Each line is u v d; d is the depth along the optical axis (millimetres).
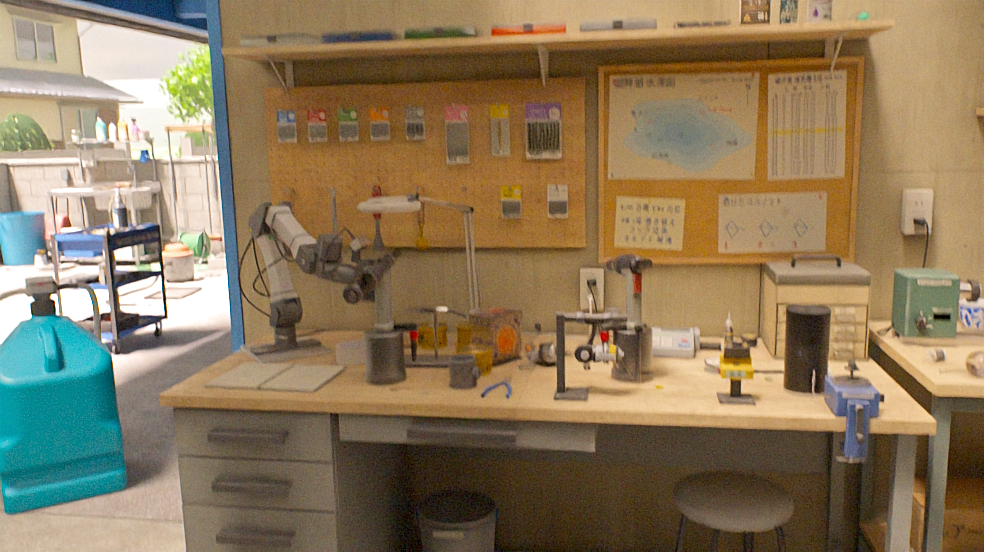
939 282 2065
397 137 2522
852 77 2286
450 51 2387
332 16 2517
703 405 1872
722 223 2411
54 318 3315
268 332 2733
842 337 2173
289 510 2062
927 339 2109
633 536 2638
